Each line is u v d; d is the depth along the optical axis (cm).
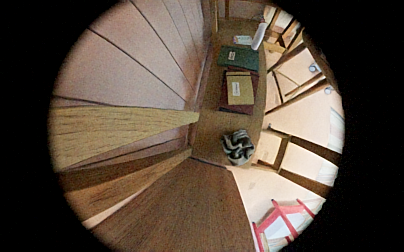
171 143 38.2
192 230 12.2
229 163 32.5
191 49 31.3
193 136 63.3
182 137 51.8
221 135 33.3
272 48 26.3
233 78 26.5
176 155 20.3
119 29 5.1
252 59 25.7
